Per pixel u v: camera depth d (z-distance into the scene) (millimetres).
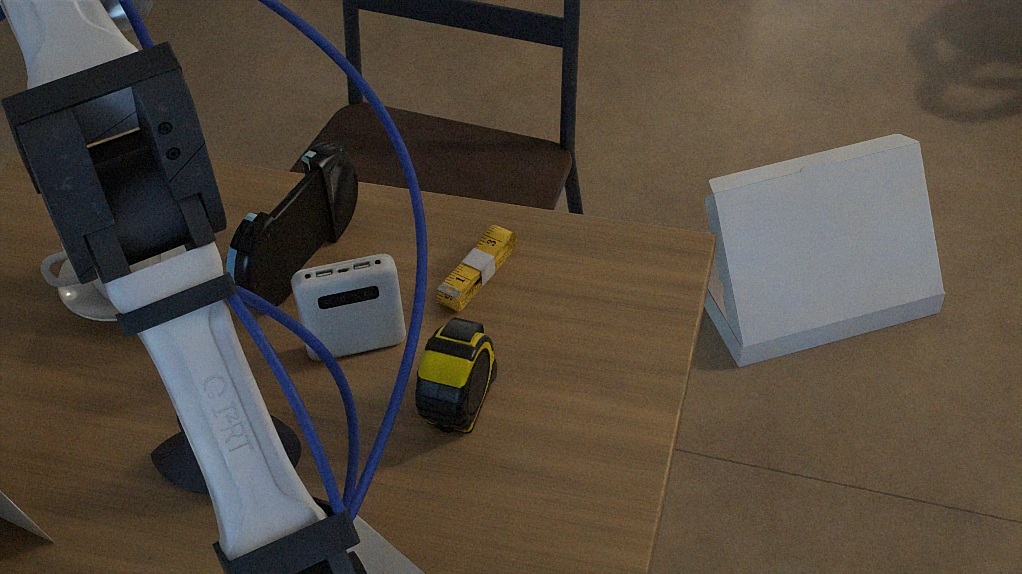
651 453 1017
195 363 749
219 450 755
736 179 1975
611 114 2455
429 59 2593
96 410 1067
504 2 2718
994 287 2118
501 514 984
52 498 1009
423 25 2673
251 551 755
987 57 2530
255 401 763
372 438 1037
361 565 795
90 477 1021
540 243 1181
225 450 754
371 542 959
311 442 758
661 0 2702
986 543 1794
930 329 2062
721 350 2048
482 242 1151
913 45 2565
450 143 1725
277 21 2701
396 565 945
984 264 2154
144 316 738
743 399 1979
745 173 1989
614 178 2332
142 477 1019
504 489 999
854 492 1858
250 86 2554
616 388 1063
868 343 2046
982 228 2211
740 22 2639
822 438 1924
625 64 2559
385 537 973
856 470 1884
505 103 2489
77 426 1056
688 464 1901
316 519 772
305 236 1139
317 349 823
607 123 2438
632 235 1184
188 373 749
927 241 2031
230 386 755
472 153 1710
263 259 1082
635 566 949
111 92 690
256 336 750
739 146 2379
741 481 1878
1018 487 1854
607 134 2416
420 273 833
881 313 2035
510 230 1194
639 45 2599
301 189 1110
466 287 1119
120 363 1101
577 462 1014
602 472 1006
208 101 2527
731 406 1971
